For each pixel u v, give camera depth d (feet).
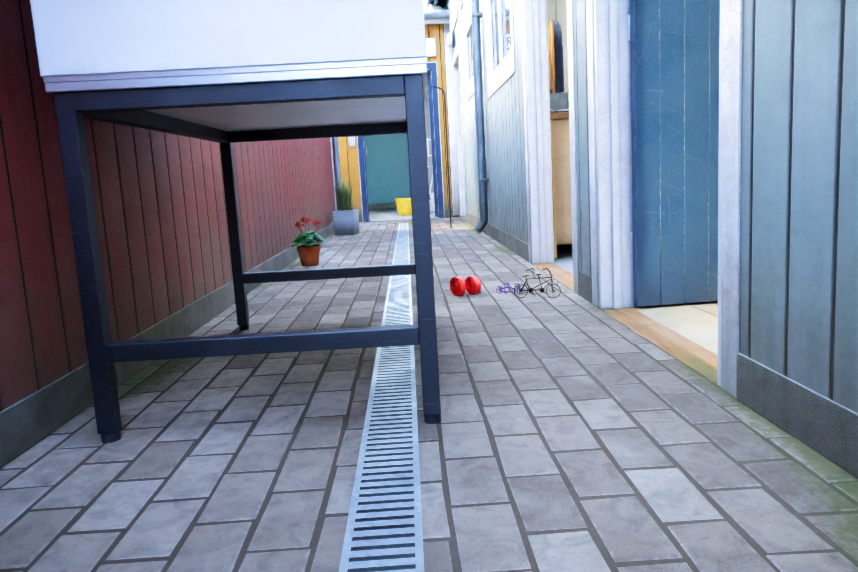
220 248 10.753
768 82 4.700
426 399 5.192
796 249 4.476
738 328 5.316
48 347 5.565
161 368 7.352
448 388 6.082
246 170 12.802
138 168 7.647
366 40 4.771
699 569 3.174
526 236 14.707
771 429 4.761
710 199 8.943
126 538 3.751
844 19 3.885
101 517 4.010
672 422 4.991
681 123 8.768
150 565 3.460
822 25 4.077
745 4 4.953
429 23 31.437
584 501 3.877
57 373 5.679
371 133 8.762
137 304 7.389
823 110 4.110
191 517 3.947
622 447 4.596
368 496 4.062
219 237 10.731
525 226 14.760
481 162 20.693
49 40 4.748
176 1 4.721
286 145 17.313
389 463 4.511
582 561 3.281
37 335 5.415
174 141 8.896
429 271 5.055
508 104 16.147
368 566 3.317
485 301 10.217
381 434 5.046
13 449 4.981
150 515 4.003
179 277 8.768
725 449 4.482
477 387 6.079
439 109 32.505
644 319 8.403
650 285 9.019
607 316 8.698
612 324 8.264
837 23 3.939
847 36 3.858
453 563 3.330
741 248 5.211
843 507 3.661
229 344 5.115
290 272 8.999
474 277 10.839
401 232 24.914
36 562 3.558
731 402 5.330
